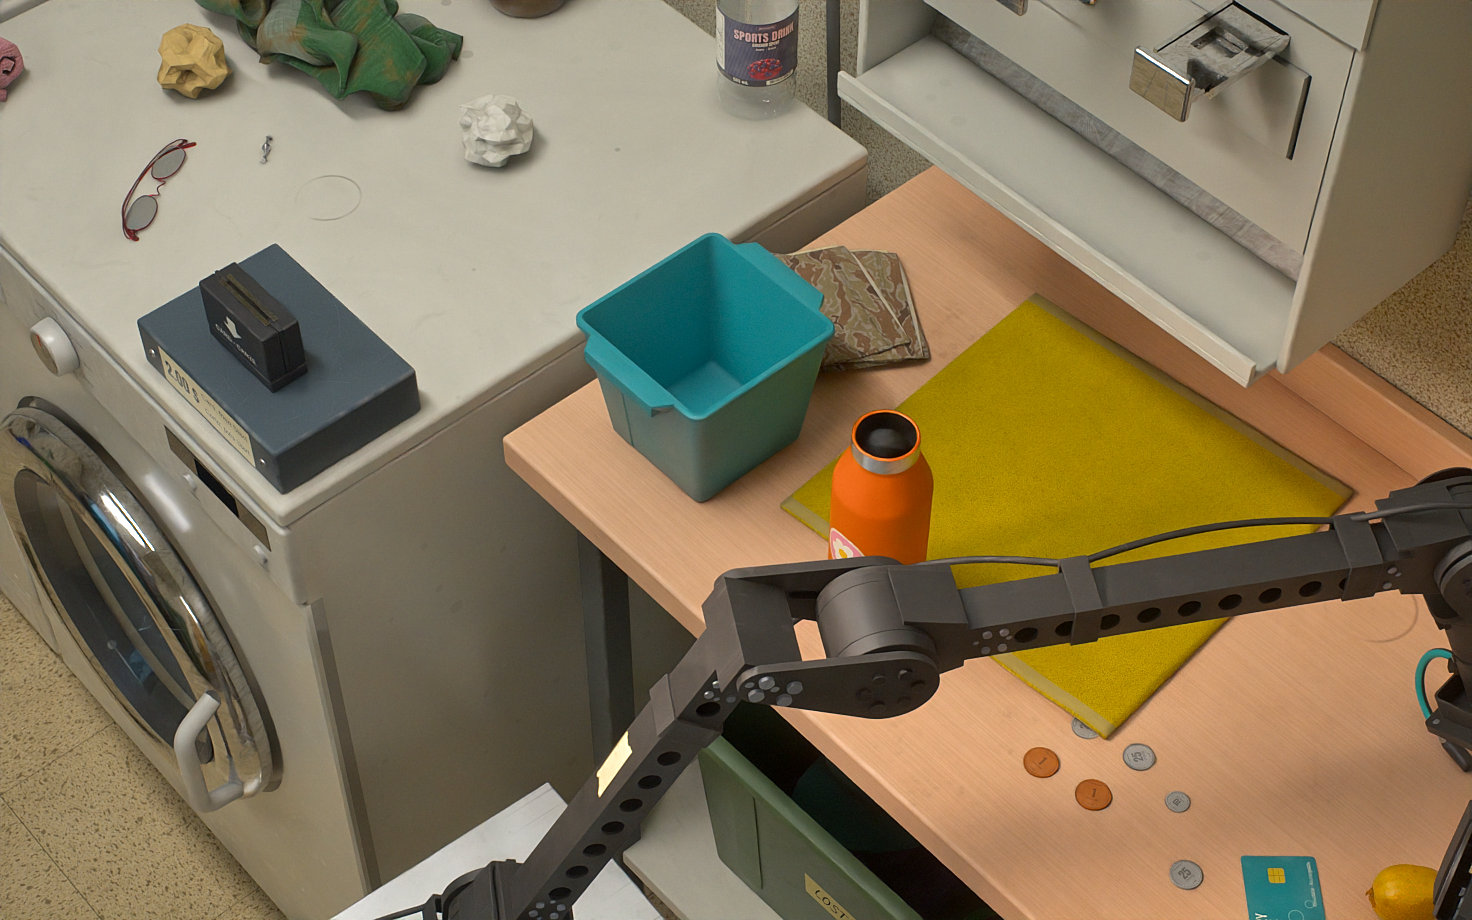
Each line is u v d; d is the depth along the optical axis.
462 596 2.150
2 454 2.340
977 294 2.093
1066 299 2.090
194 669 2.211
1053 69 1.750
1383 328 1.924
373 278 2.071
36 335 2.097
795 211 2.162
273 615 2.071
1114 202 1.838
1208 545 1.904
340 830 2.281
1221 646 1.845
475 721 2.292
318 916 2.547
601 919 1.882
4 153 2.173
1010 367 2.029
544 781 2.457
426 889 1.898
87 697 2.899
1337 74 1.534
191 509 2.097
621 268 2.082
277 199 2.136
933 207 2.165
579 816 1.594
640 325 1.944
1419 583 1.554
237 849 2.697
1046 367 2.029
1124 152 1.862
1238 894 1.702
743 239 2.128
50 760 2.839
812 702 1.477
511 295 2.059
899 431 1.724
